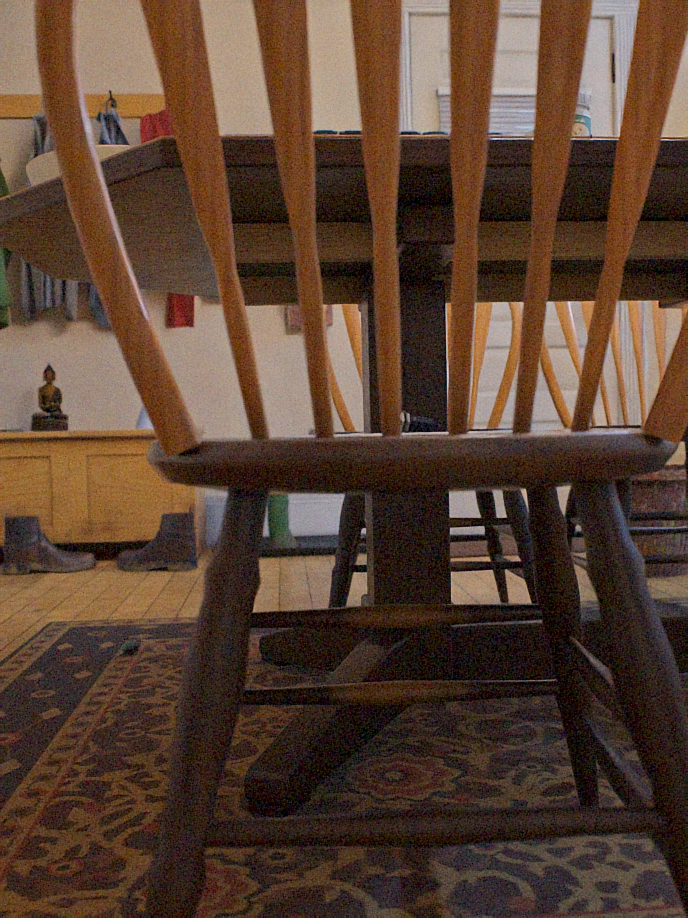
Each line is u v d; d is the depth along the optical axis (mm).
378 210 570
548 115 566
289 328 3442
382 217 570
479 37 546
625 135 587
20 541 2833
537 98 567
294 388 3452
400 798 1046
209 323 3419
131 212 1052
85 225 590
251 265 1413
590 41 3491
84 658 1734
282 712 1376
